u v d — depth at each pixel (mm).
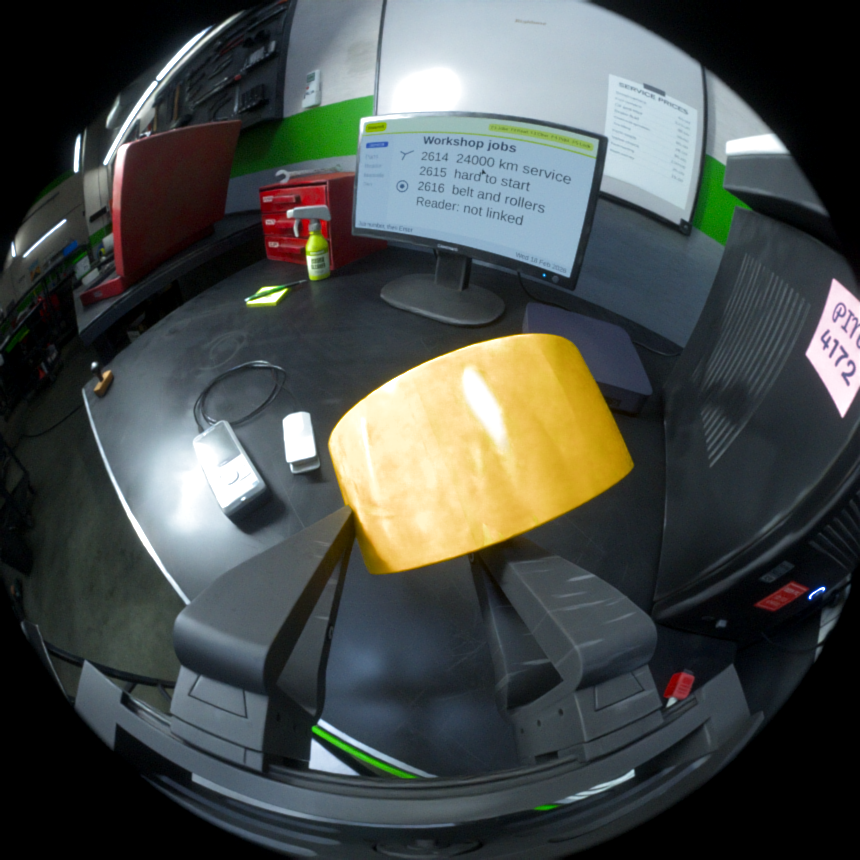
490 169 398
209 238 748
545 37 222
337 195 573
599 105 331
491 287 659
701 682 153
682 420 333
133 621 637
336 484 324
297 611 53
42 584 455
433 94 470
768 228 122
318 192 555
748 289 189
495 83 394
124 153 212
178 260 622
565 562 72
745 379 194
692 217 398
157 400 391
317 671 63
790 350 117
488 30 254
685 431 315
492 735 164
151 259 551
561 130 297
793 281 100
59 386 1489
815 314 76
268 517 291
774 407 139
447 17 237
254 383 421
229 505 264
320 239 595
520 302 620
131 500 274
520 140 340
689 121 223
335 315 548
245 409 387
